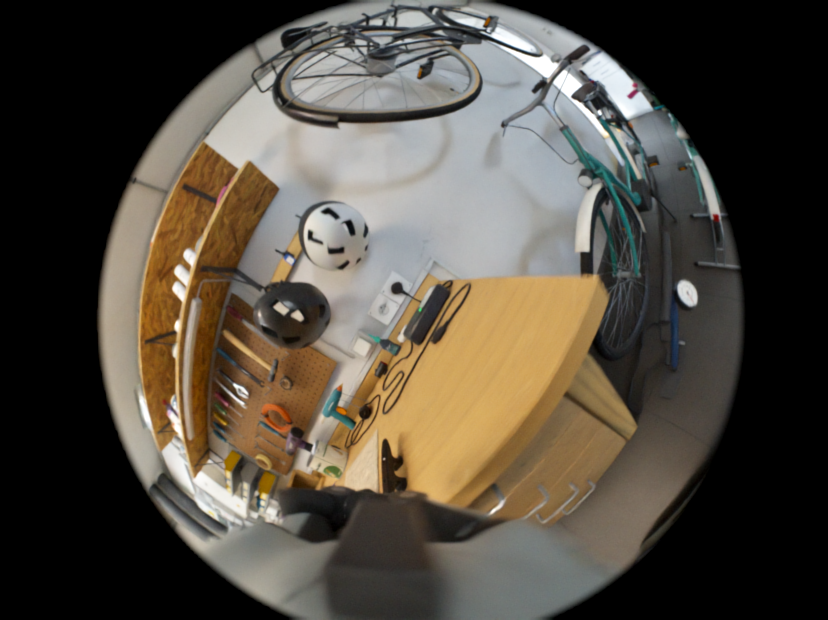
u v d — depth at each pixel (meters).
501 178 0.719
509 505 0.259
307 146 0.545
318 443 0.525
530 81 0.608
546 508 0.319
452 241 0.732
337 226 0.436
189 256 0.398
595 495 0.398
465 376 0.277
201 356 0.516
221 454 0.665
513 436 0.157
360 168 0.614
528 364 0.186
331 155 0.578
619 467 0.390
